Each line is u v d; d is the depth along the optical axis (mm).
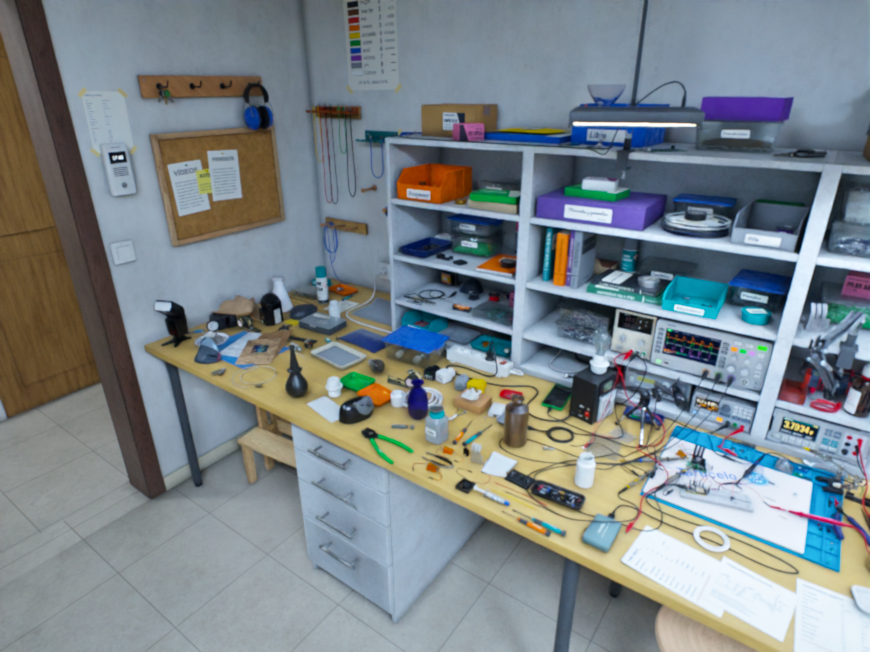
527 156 1741
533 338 1958
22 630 1902
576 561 1257
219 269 2519
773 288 1609
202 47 2217
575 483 1466
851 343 1405
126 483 2605
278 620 1930
